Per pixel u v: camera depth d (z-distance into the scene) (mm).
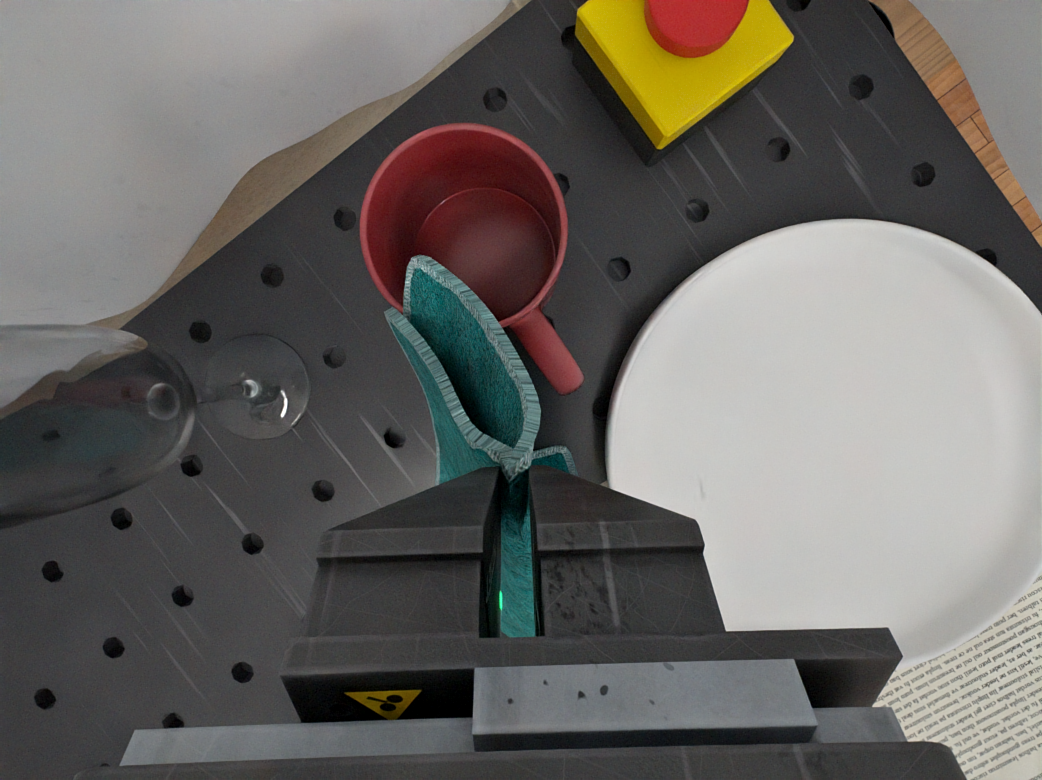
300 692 86
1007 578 324
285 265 356
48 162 239
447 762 74
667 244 347
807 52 337
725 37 264
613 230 348
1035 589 353
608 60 292
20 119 218
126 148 267
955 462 343
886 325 339
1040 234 1170
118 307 350
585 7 288
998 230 340
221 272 357
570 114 344
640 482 349
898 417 342
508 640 86
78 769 382
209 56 251
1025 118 314
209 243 720
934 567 347
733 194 344
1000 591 323
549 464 354
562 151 346
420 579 98
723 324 342
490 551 123
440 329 240
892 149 339
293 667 84
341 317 357
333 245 354
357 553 99
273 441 363
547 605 94
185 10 223
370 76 320
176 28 229
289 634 371
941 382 340
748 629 345
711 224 345
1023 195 1166
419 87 725
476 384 227
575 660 83
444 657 84
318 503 365
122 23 216
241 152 333
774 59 298
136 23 218
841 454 345
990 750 360
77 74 224
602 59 298
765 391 344
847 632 85
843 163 341
